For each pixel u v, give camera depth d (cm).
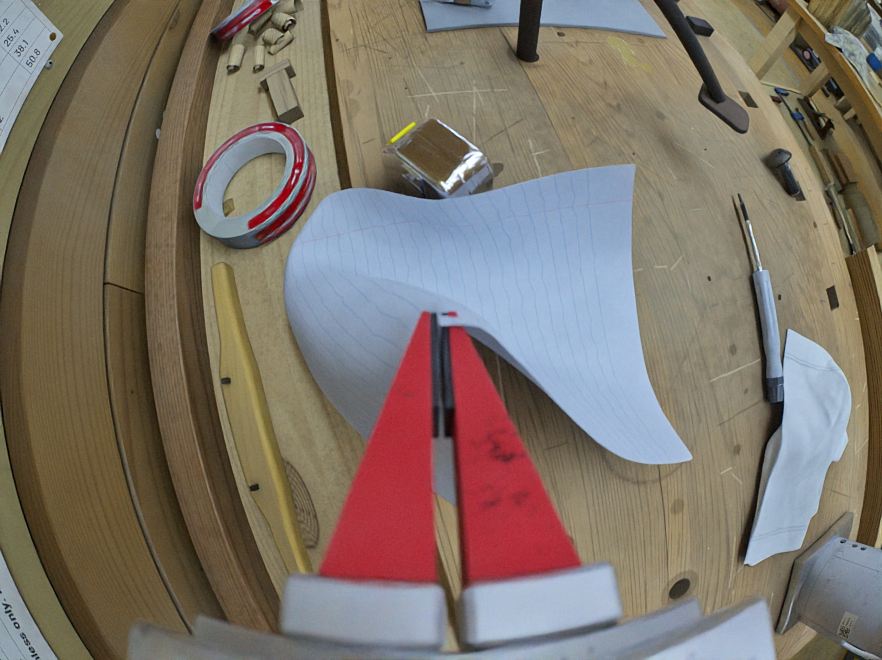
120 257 23.1
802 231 22.6
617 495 20.7
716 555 19.3
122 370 21.6
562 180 16.7
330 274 19.4
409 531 5.6
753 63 88.3
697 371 21.6
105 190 20.9
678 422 21.2
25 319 11.9
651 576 19.5
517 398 21.9
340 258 23.2
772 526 18.4
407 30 26.6
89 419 16.6
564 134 24.3
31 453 10.2
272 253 27.9
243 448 23.9
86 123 17.0
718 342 21.7
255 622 19.9
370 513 5.8
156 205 25.2
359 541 5.4
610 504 20.6
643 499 20.5
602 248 20.9
